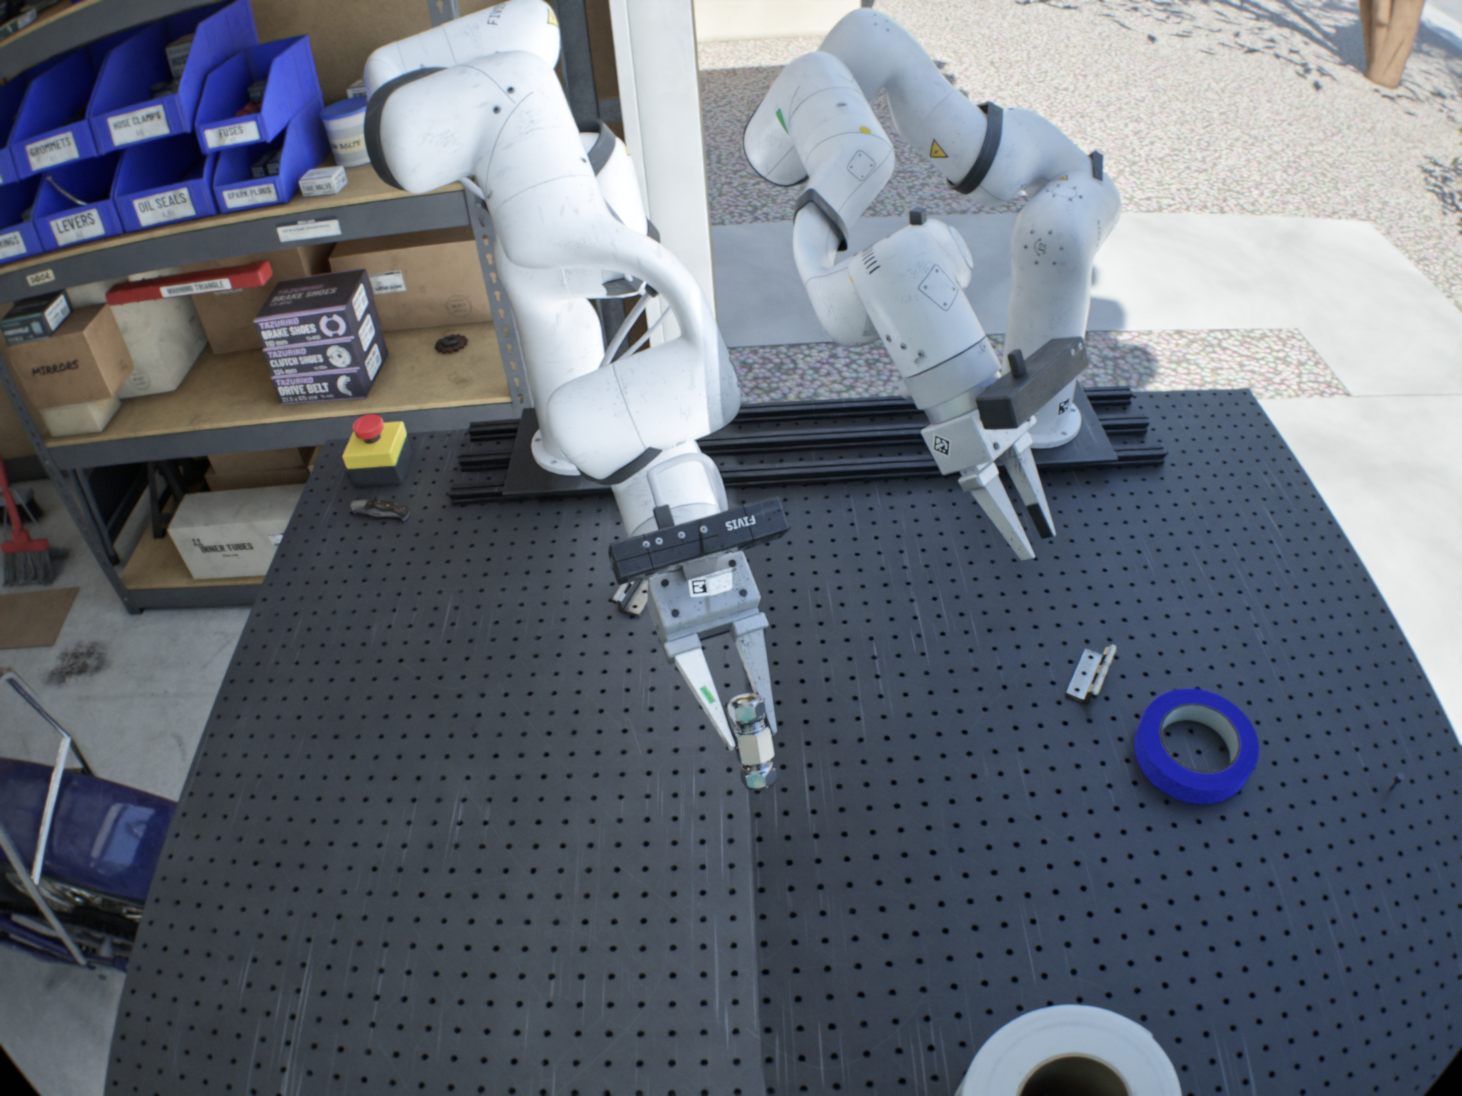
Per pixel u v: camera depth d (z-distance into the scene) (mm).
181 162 1789
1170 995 689
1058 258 1012
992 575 1057
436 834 851
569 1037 705
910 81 1006
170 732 1985
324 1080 671
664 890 802
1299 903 730
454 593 1085
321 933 774
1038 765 870
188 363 2067
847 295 805
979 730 906
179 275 1769
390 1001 727
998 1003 704
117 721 2009
